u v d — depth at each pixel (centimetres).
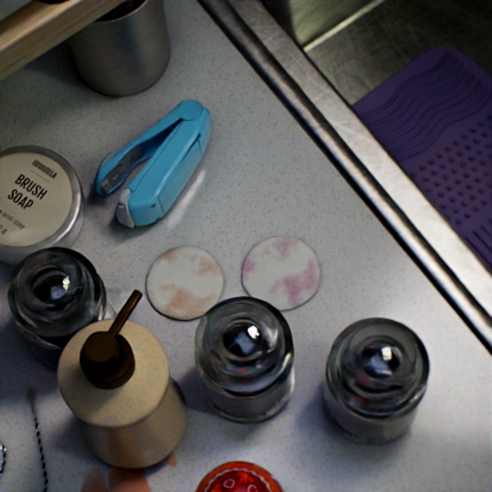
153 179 87.6
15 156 90.7
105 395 72.7
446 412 83.4
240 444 84.4
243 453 84.1
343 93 111.3
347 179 89.9
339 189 89.9
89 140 93.7
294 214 89.6
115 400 72.7
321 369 85.5
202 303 87.7
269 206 90.1
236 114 92.9
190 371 86.6
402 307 86.3
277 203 90.1
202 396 85.8
